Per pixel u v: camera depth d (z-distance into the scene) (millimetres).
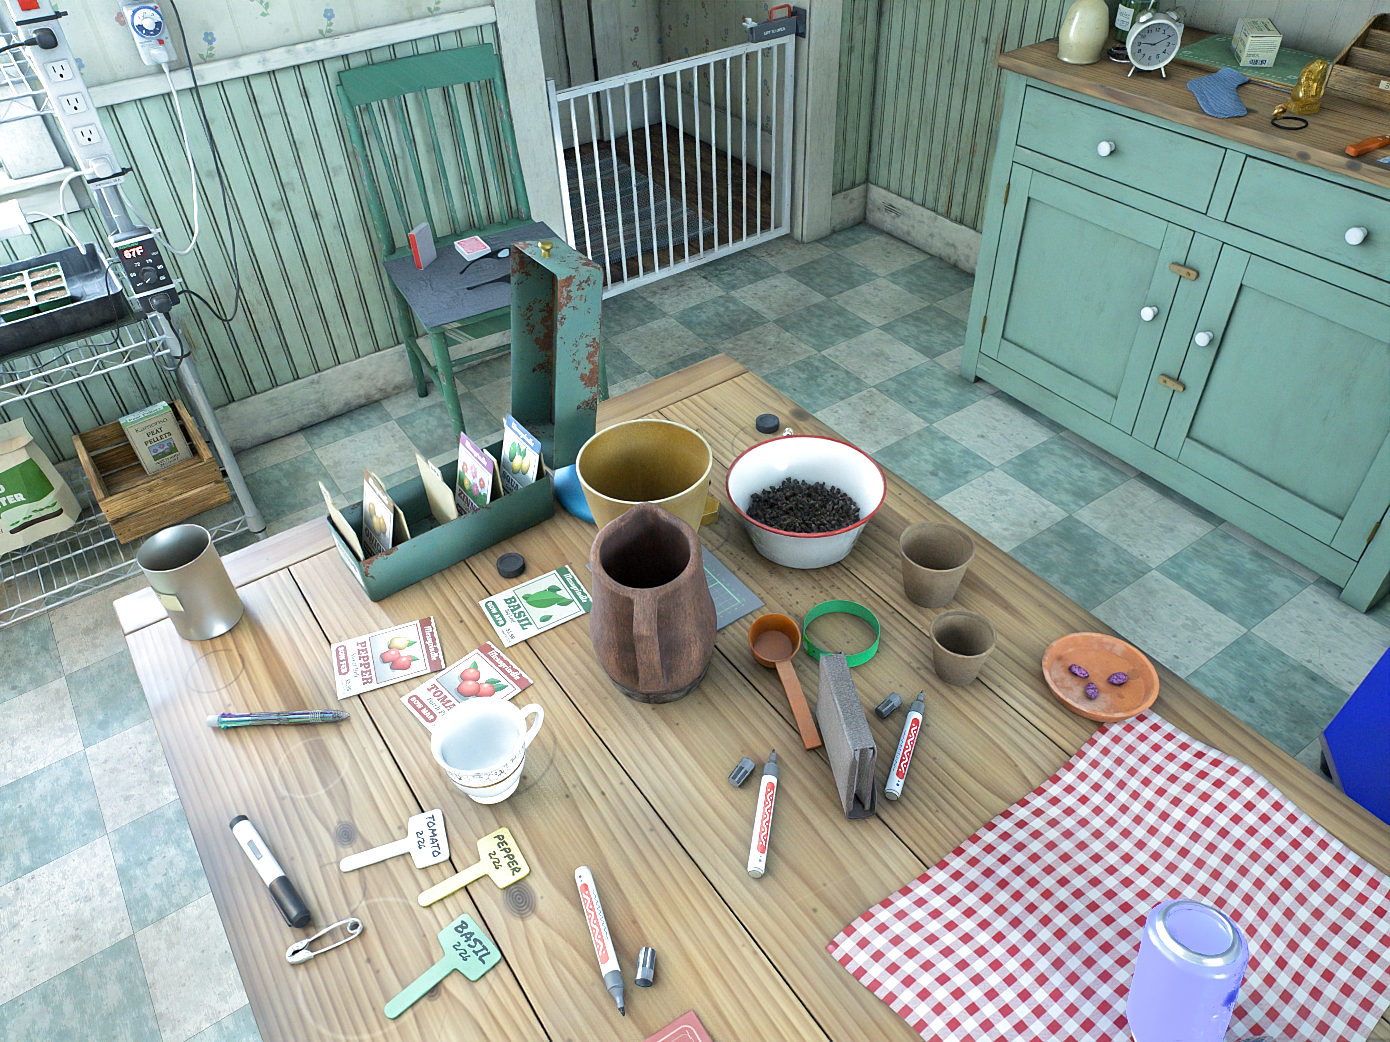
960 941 830
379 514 1156
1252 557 2216
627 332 3054
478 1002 810
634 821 929
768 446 1234
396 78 2333
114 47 2048
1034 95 2233
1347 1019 772
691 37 4010
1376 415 1902
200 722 1037
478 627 1123
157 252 1781
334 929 861
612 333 3053
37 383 2294
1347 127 1836
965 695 1025
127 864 1751
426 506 1261
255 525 2224
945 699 1022
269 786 974
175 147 2200
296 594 1175
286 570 1207
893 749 978
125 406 2436
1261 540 2210
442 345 2275
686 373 1500
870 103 3299
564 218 2911
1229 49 2148
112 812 1833
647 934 847
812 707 1021
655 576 1051
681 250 3456
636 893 875
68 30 1990
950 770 958
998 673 1045
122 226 1761
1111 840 894
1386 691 1581
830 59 3092
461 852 912
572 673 1067
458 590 1169
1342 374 1924
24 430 2075
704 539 1219
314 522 1272
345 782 974
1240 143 1899
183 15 2087
